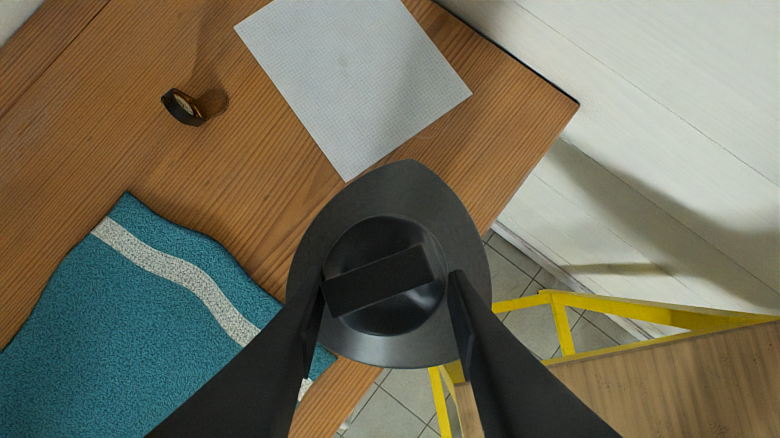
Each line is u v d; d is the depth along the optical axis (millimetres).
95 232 543
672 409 520
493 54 580
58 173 560
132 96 573
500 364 84
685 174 555
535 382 79
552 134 566
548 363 552
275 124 568
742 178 494
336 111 569
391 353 142
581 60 504
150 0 591
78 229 551
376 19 586
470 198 555
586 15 442
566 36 485
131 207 547
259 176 559
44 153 563
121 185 558
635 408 520
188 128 567
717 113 437
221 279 536
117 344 527
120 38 584
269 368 81
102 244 542
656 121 508
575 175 757
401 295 116
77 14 589
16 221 552
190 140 565
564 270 1344
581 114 594
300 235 549
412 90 573
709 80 410
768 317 566
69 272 537
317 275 120
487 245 1448
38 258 546
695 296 855
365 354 144
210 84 575
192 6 589
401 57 579
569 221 962
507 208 1191
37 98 573
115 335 529
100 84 575
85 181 559
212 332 530
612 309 937
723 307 814
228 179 559
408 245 111
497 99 572
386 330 117
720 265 690
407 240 113
